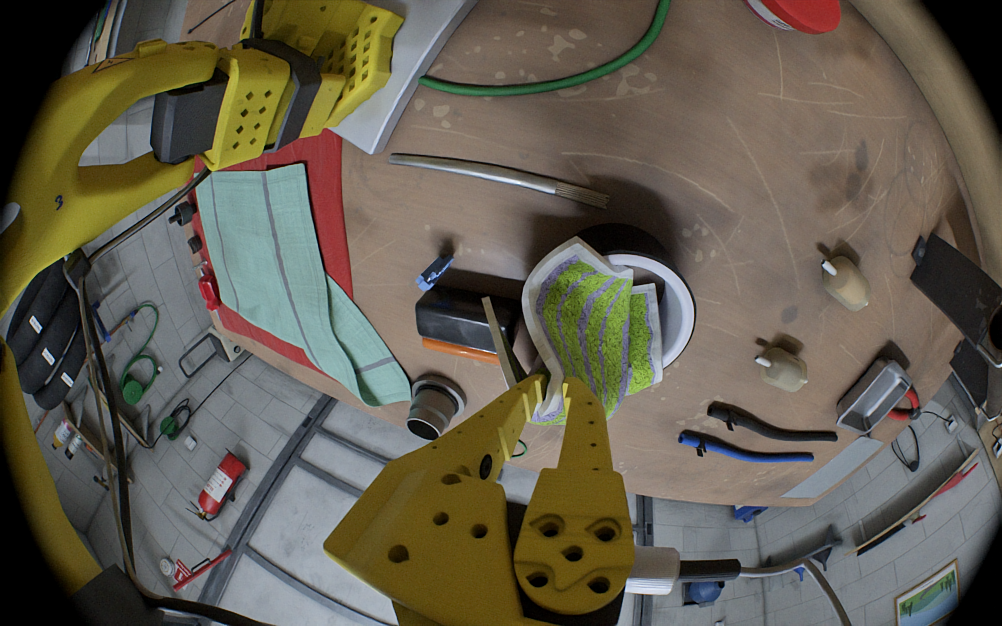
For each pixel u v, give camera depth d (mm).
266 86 67
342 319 272
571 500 50
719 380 232
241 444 1288
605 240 154
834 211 123
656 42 105
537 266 140
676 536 1542
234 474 1058
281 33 65
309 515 1203
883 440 228
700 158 140
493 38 121
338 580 994
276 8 51
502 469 1765
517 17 111
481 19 114
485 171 170
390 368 306
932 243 74
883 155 77
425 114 157
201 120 53
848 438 241
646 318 185
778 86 94
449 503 52
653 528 1582
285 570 909
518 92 137
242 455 1243
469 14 112
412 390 308
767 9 54
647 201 165
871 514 650
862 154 88
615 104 135
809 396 219
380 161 180
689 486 350
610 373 166
